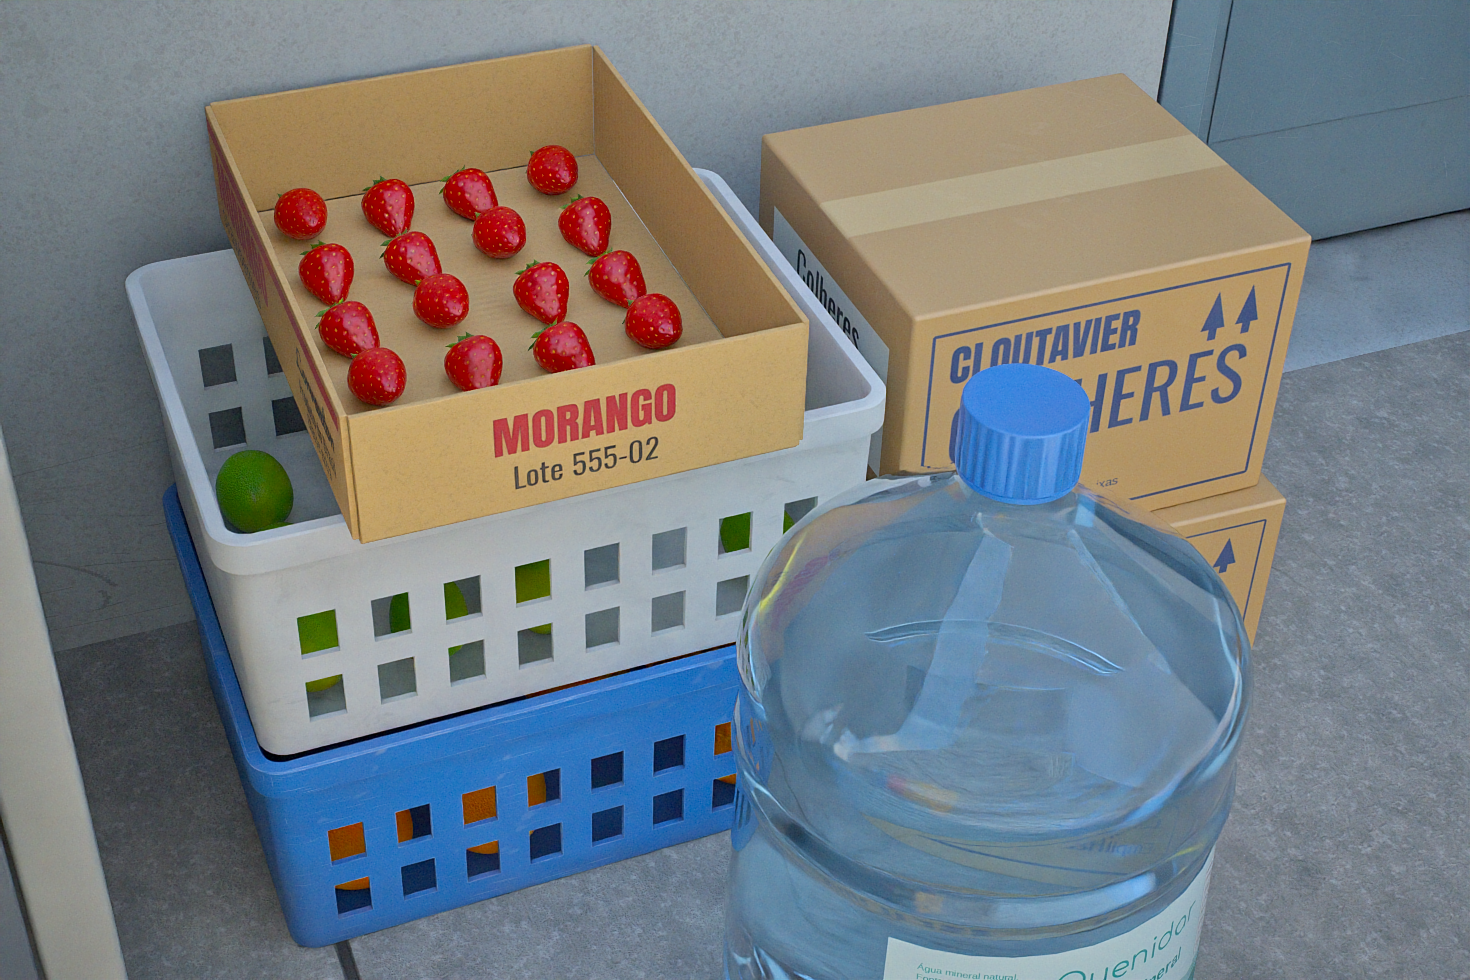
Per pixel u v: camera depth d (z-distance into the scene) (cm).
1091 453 139.6
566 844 138.6
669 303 126.9
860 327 135.2
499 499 115.2
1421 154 203.7
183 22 132.5
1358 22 190.7
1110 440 139.6
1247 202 138.7
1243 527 146.9
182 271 135.7
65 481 148.6
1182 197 139.1
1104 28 159.8
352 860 131.7
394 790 129.4
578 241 135.9
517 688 128.9
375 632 133.2
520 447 113.7
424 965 134.8
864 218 136.0
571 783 135.2
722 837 143.9
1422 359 191.2
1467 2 194.2
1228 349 138.7
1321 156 198.9
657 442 117.1
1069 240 134.5
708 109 150.8
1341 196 202.9
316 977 133.9
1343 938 138.3
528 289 129.1
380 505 112.4
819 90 153.4
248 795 142.2
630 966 135.1
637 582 127.3
